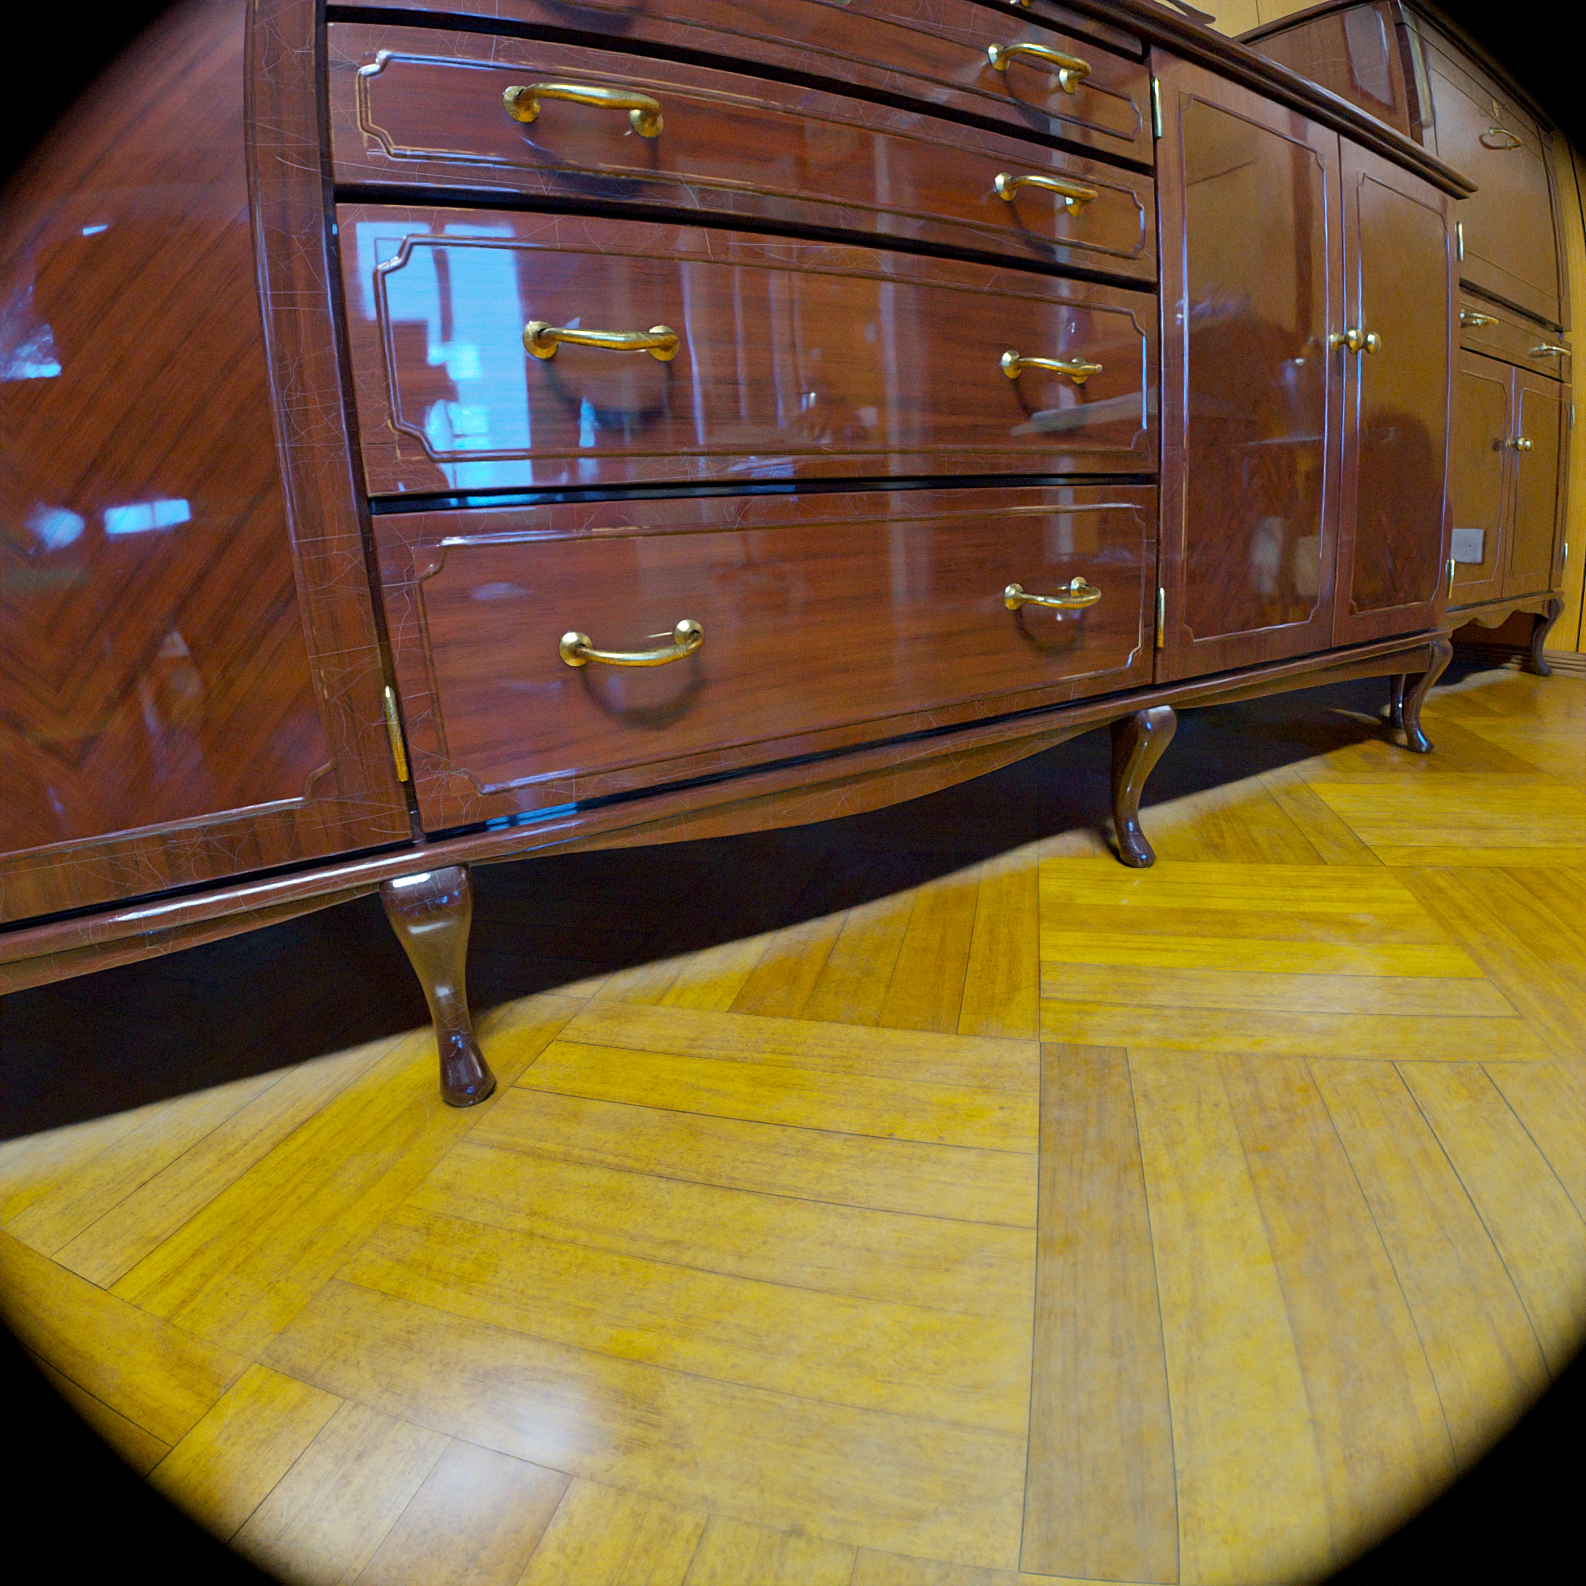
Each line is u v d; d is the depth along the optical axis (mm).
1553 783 1123
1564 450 1681
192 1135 575
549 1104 610
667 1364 399
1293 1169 493
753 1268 457
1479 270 1350
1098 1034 654
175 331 434
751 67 574
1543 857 888
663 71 537
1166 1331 395
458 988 610
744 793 672
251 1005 762
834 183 615
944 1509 320
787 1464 345
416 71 464
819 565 672
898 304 662
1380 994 667
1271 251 883
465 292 508
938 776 784
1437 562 1205
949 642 753
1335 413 997
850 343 648
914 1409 368
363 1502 322
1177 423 851
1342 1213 453
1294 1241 439
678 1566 301
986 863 1001
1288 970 719
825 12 582
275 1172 539
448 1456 348
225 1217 496
